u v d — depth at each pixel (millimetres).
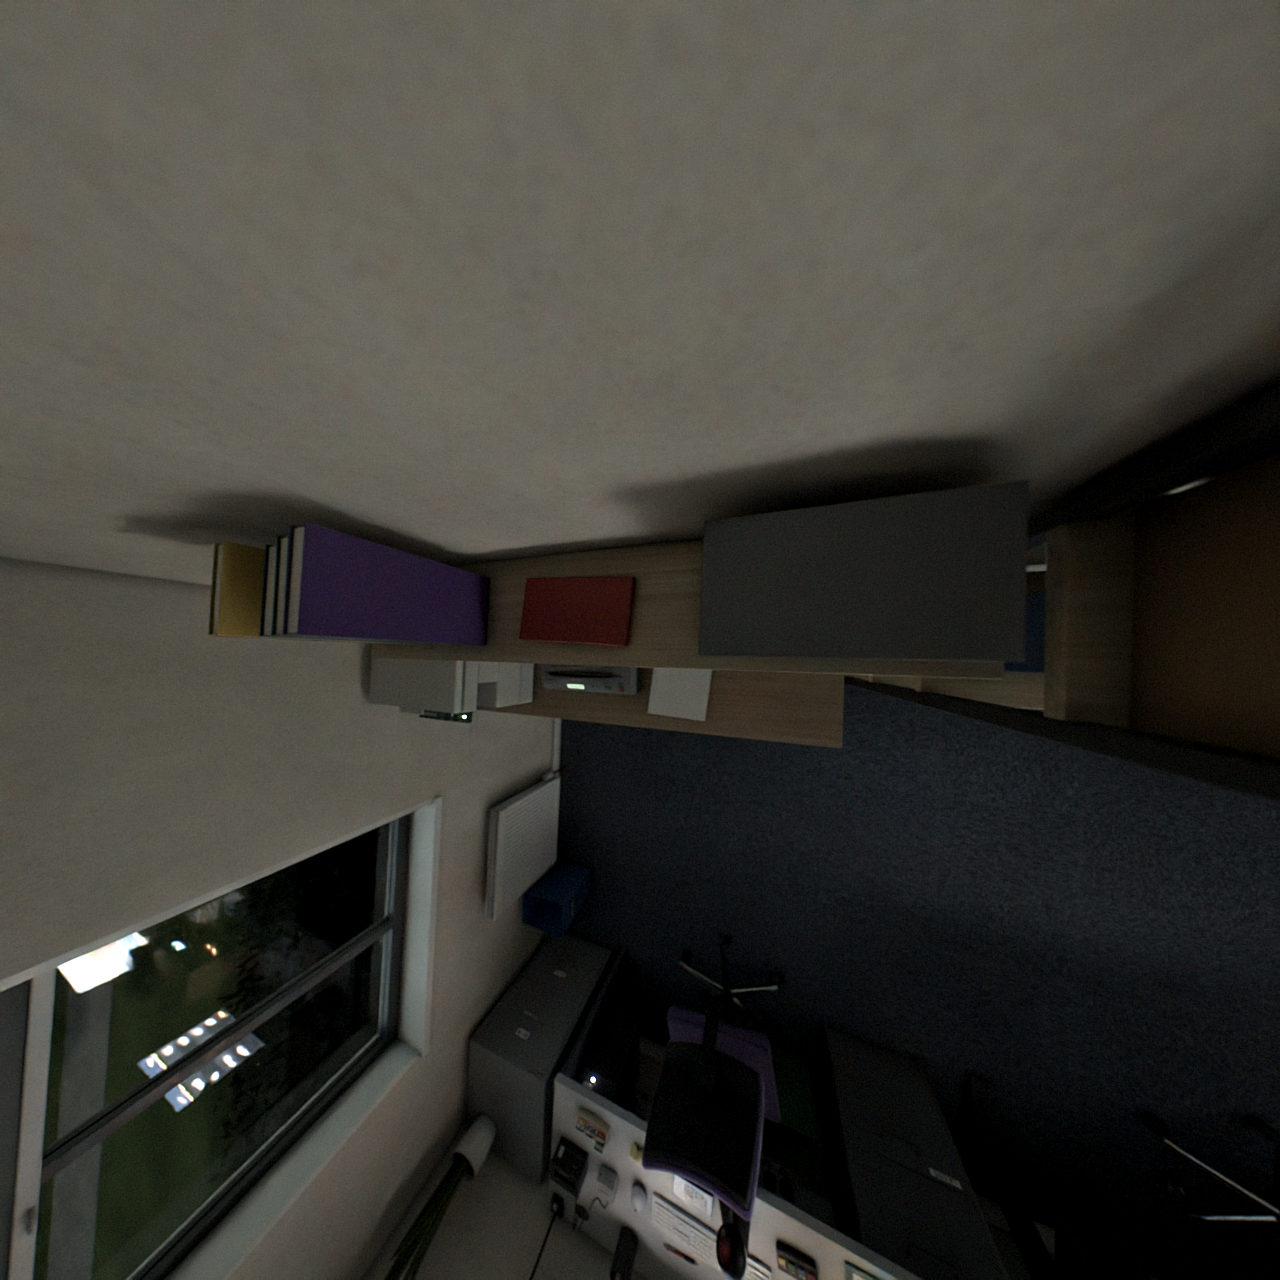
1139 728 262
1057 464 254
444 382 190
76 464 286
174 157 105
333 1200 1131
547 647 505
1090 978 1355
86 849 691
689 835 1970
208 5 80
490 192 111
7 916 620
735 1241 1047
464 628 508
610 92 91
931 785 1563
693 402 201
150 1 80
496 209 116
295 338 165
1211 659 222
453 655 577
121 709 724
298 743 1005
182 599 795
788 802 1782
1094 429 216
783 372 178
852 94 91
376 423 226
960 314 147
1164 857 1293
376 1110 1253
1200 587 229
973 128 96
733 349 166
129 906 741
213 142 102
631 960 2076
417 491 320
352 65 88
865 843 1650
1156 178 105
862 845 1654
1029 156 101
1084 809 1377
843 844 1684
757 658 395
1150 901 1303
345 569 360
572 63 87
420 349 170
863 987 1633
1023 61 85
